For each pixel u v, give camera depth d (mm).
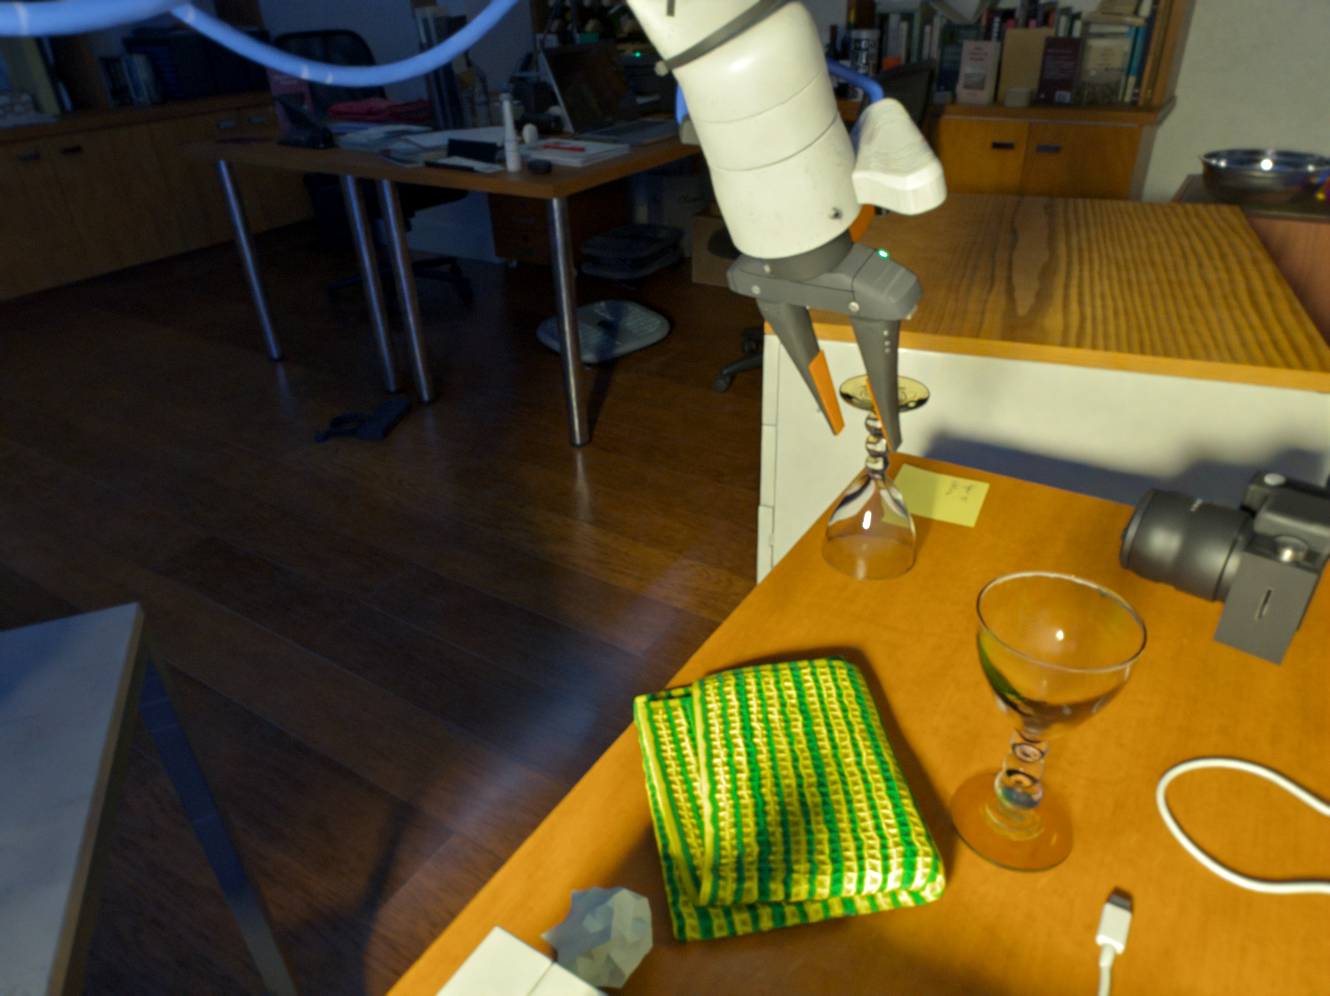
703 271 3774
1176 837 462
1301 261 1946
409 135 2620
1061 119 2886
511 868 460
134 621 749
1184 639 596
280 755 1549
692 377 2927
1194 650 586
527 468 2424
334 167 2438
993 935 420
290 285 3985
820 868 429
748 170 439
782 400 1144
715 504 2227
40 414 2849
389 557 2072
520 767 1507
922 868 428
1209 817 473
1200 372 945
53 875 534
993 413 1050
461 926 433
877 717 525
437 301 3713
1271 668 569
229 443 2620
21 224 3485
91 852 564
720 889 417
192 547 2138
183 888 1326
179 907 1299
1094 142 2881
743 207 456
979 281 1195
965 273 1228
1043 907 431
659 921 432
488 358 3136
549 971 340
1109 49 2859
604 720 1595
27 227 3504
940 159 3162
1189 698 549
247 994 1183
